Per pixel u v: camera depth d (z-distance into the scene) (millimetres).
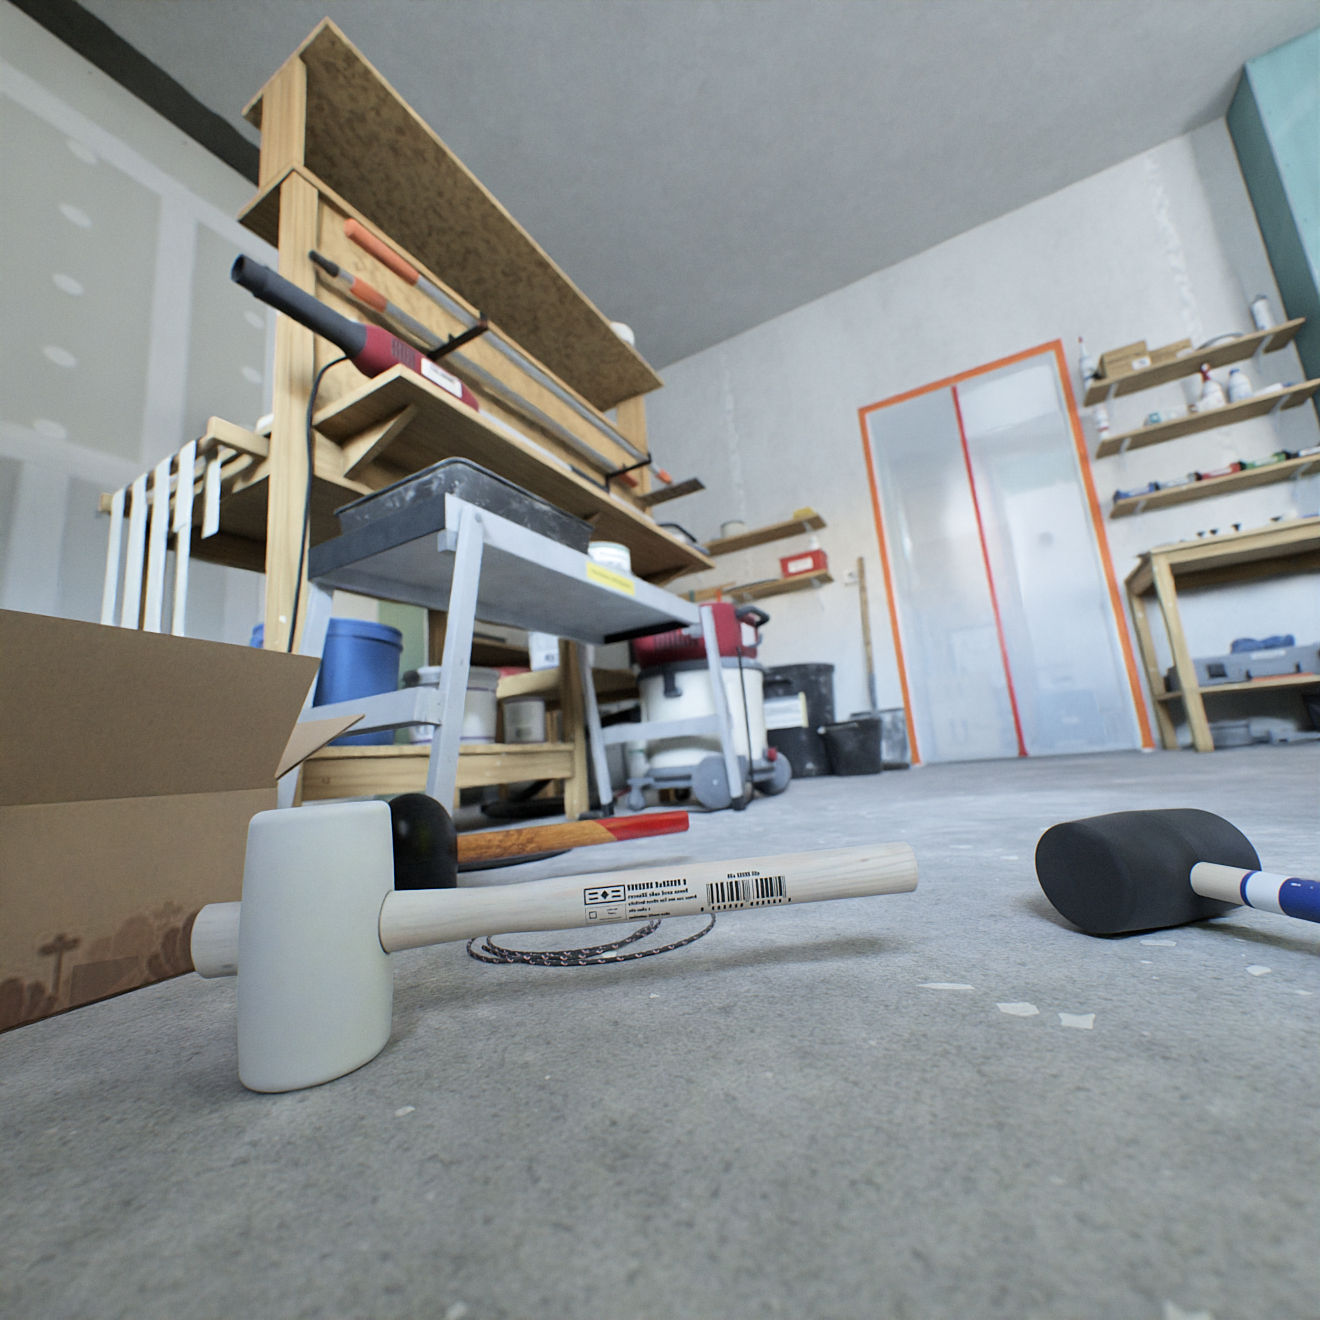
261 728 484
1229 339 2586
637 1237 156
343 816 273
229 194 2636
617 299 3600
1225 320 2723
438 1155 197
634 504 2129
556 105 2528
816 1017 276
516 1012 312
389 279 1292
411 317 1265
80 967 381
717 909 297
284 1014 248
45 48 2130
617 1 2202
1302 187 2433
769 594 3628
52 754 370
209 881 457
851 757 2629
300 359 1061
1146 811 373
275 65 2308
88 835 394
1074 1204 155
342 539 879
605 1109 216
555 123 2597
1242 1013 246
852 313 3612
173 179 2440
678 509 4065
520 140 2655
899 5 2286
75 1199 191
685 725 1474
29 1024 356
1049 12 2348
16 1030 348
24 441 1915
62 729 369
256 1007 250
